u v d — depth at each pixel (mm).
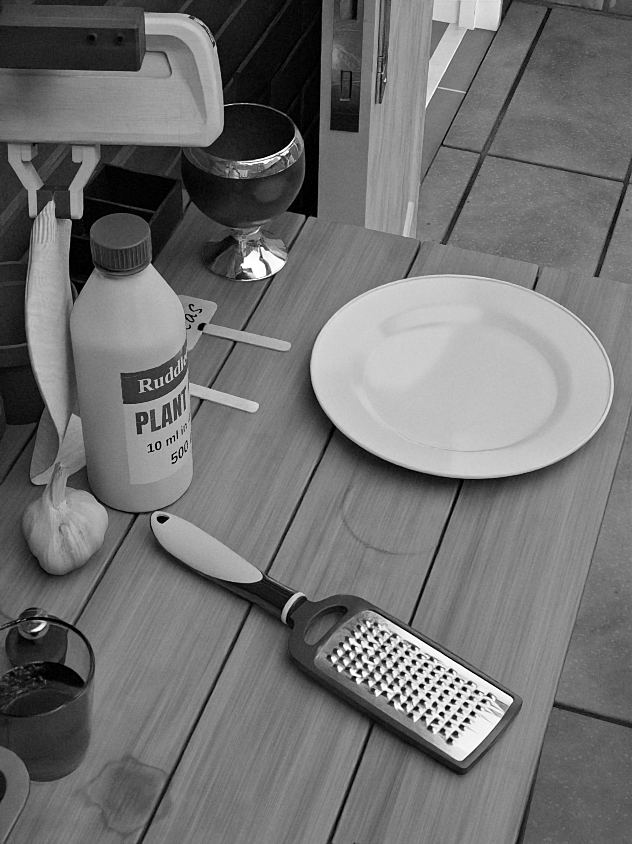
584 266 2648
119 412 970
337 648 940
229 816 870
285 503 1047
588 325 1190
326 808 875
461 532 1030
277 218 1283
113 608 978
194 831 862
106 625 967
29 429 1095
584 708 1978
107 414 974
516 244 2690
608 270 2642
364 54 1291
